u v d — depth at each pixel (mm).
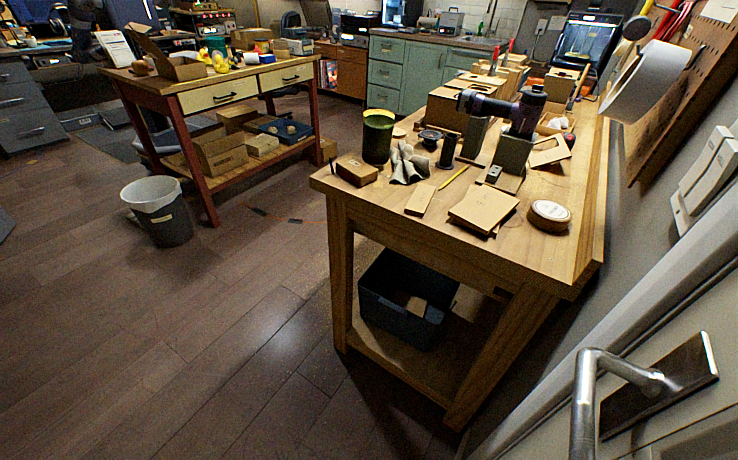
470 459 771
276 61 1833
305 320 1424
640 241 415
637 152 506
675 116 413
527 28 2783
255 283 1579
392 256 1310
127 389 1160
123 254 1699
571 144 884
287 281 1599
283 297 1519
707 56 397
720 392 203
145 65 1447
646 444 246
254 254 1741
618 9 2407
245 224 1944
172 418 1092
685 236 290
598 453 302
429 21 3058
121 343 1300
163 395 1149
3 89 2291
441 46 2753
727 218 246
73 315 1393
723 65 368
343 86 3685
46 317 1379
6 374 1183
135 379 1189
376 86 3326
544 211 638
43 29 2672
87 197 2095
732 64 364
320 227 1952
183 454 1012
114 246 1743
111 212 1981
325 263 1710
